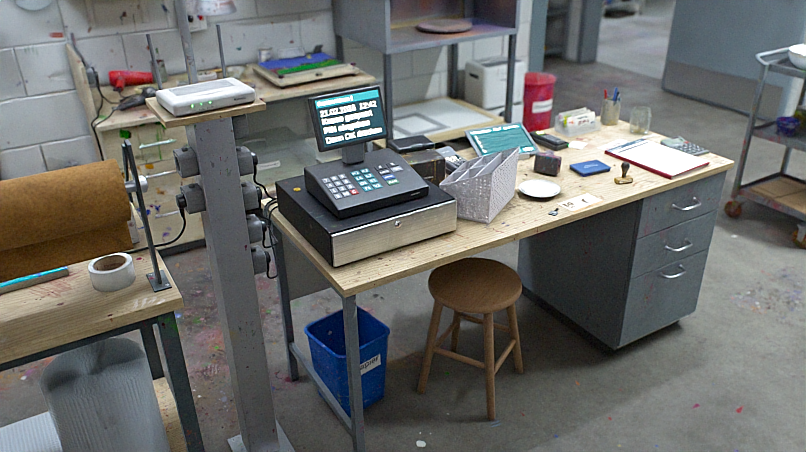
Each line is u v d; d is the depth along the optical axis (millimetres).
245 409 2108
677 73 5624
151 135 3102
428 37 3755
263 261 1944
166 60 3626
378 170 2002
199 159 1705
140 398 1725
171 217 3311
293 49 3721
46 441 2037
